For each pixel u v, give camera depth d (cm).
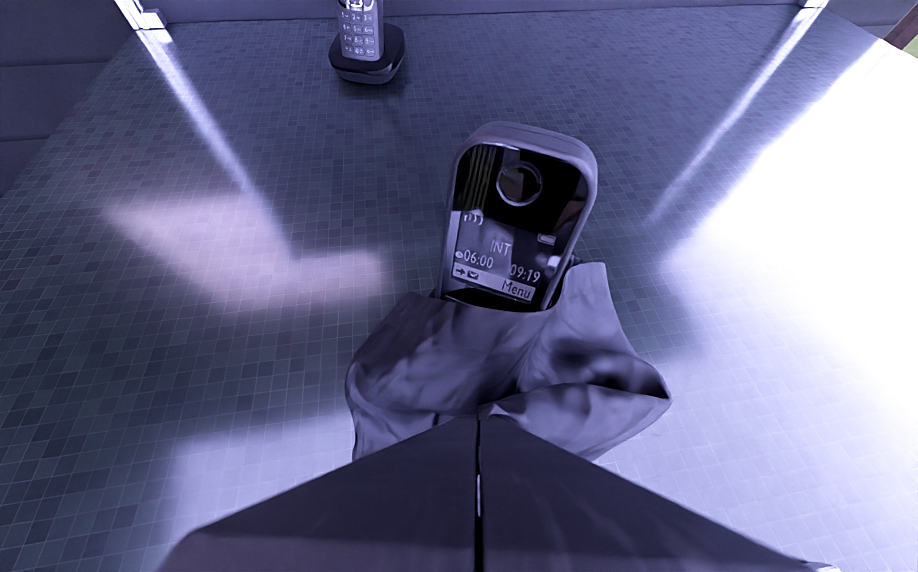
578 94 40.7
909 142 37.3
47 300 24.0
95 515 17.5
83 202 29.1
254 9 48.0
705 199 31.4
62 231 27.3
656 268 27.0
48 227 27.5
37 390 20.7
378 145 34.4
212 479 18.4
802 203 31.5
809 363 23.0
